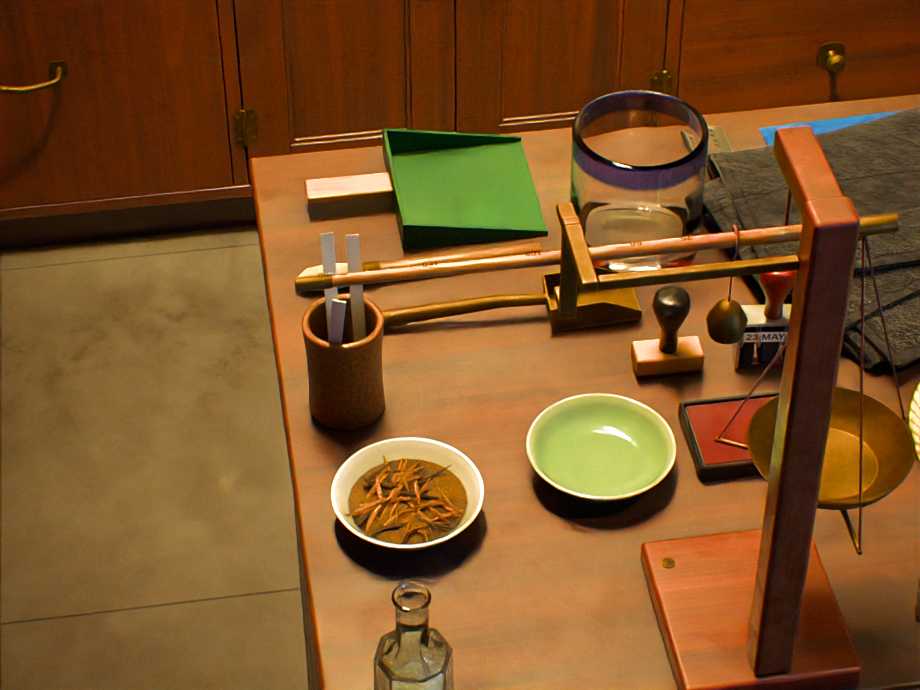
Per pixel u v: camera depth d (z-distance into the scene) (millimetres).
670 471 1320
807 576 1236
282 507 2482
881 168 1487
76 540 2445
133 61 2629
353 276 1036
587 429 1336
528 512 1295
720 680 1180
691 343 1379
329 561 1267
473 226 1474
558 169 1542
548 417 1329
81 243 2834
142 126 2694
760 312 1366
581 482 1304
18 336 2700
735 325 1086
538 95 2765
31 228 2810
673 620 1212
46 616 2362
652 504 1300
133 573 2408
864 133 1518
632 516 1292
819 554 1269
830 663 1189
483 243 1482
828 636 1203
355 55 2681
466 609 1239
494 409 1361
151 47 2620
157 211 2823
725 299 1088
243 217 2852
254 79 2673
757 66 2779
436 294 1442
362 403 1335
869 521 1289
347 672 1205
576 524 1288
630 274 994
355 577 1257
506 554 1270
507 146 1560
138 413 2597
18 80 2622
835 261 985
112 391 2626
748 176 1481
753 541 1256
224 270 2792
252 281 2776
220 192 2781
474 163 1546
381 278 1038
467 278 1454
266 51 2649
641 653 1215
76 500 2491
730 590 1228
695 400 1349
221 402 2611
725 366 1389
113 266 2799
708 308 1431
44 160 2706
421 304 1435
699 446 1321
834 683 1190
